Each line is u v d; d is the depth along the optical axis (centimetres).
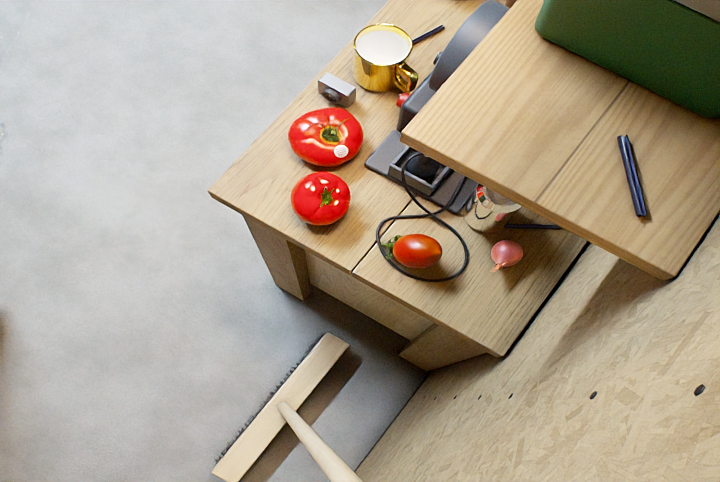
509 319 96.5
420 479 88.5
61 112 197.0
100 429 171.0
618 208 55.2
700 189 56.0
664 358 44.6
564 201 55.2
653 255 54.1
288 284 167.3
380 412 174.7
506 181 55.6
